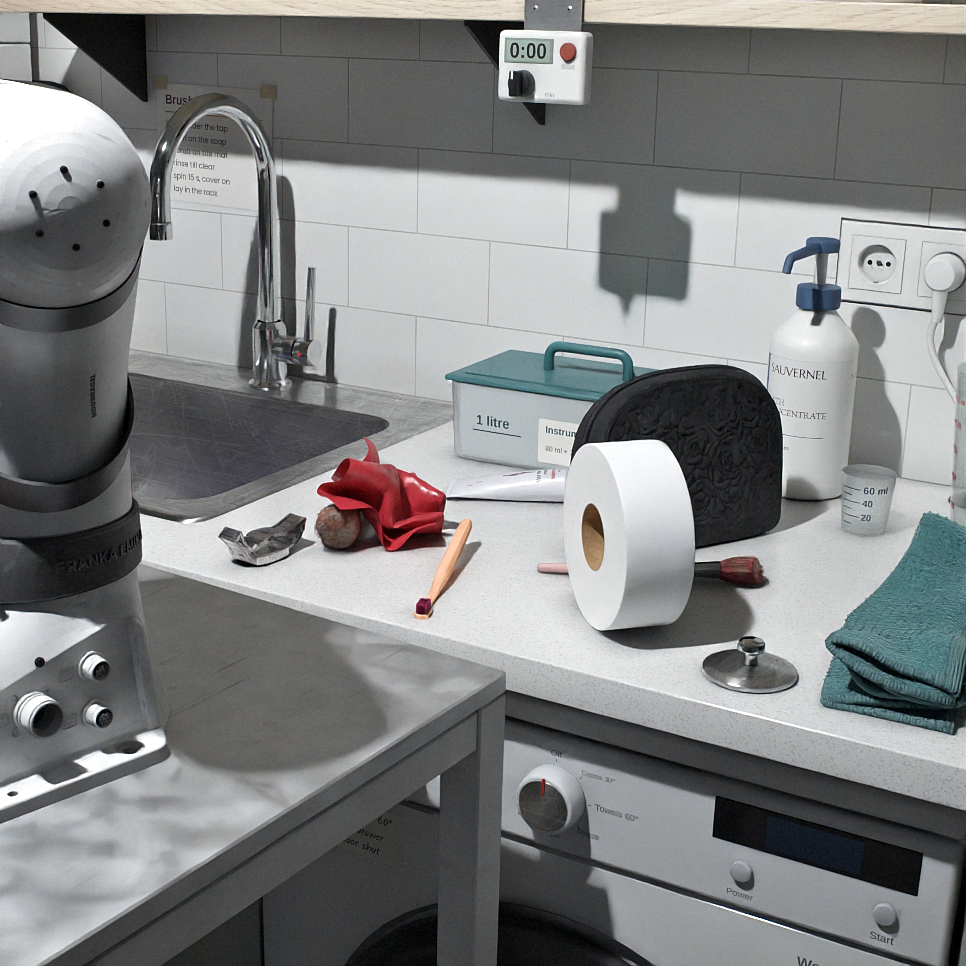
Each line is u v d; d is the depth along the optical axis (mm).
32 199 709
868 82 1452
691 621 1149
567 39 1353
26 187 708
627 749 1096
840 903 1027
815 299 1411
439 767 961
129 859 771
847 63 1457
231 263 1910
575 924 1164
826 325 1412
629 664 1069
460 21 1660
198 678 987
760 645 1043
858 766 964
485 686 990
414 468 1524
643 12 1339
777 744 990
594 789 1108
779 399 1435
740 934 1079
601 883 1131
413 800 1202
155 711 891
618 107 1591
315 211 1823
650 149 1584
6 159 707
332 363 1867
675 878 1091
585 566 1139
